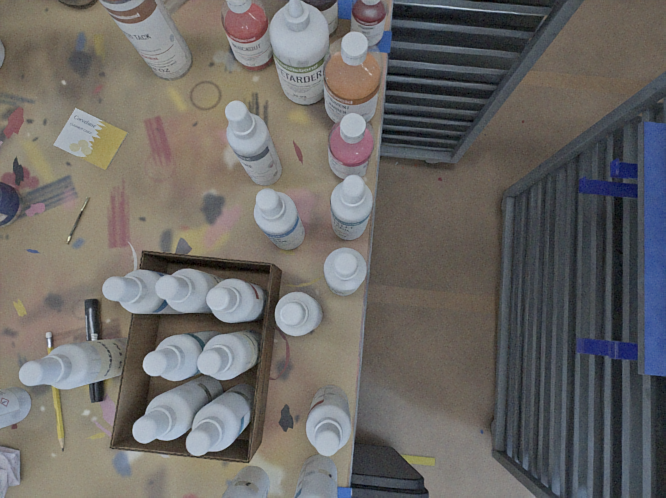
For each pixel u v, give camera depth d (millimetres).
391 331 1502
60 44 681
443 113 1240
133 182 649
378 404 1467
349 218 498
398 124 1335
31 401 604
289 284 627
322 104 666
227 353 443
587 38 1659
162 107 666
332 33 671
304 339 616
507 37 912
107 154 653
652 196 535
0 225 630
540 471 1098
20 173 650
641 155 545
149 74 674
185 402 465
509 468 1217
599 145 1003
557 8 758
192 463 592
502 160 1590
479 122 1179
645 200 534
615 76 1636
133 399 558
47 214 642
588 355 989
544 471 1109
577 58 1647
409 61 984
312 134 659
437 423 1458
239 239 636
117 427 522
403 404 1467
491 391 1473
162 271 609
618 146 929
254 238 636
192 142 658
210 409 458
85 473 590
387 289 1522
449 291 1521
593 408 904
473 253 1541
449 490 1428
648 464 736
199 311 505
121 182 649
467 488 1429
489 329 1502
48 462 592
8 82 672
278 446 595
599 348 696
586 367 985
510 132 1605
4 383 607
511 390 1351
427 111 1238
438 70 1036
